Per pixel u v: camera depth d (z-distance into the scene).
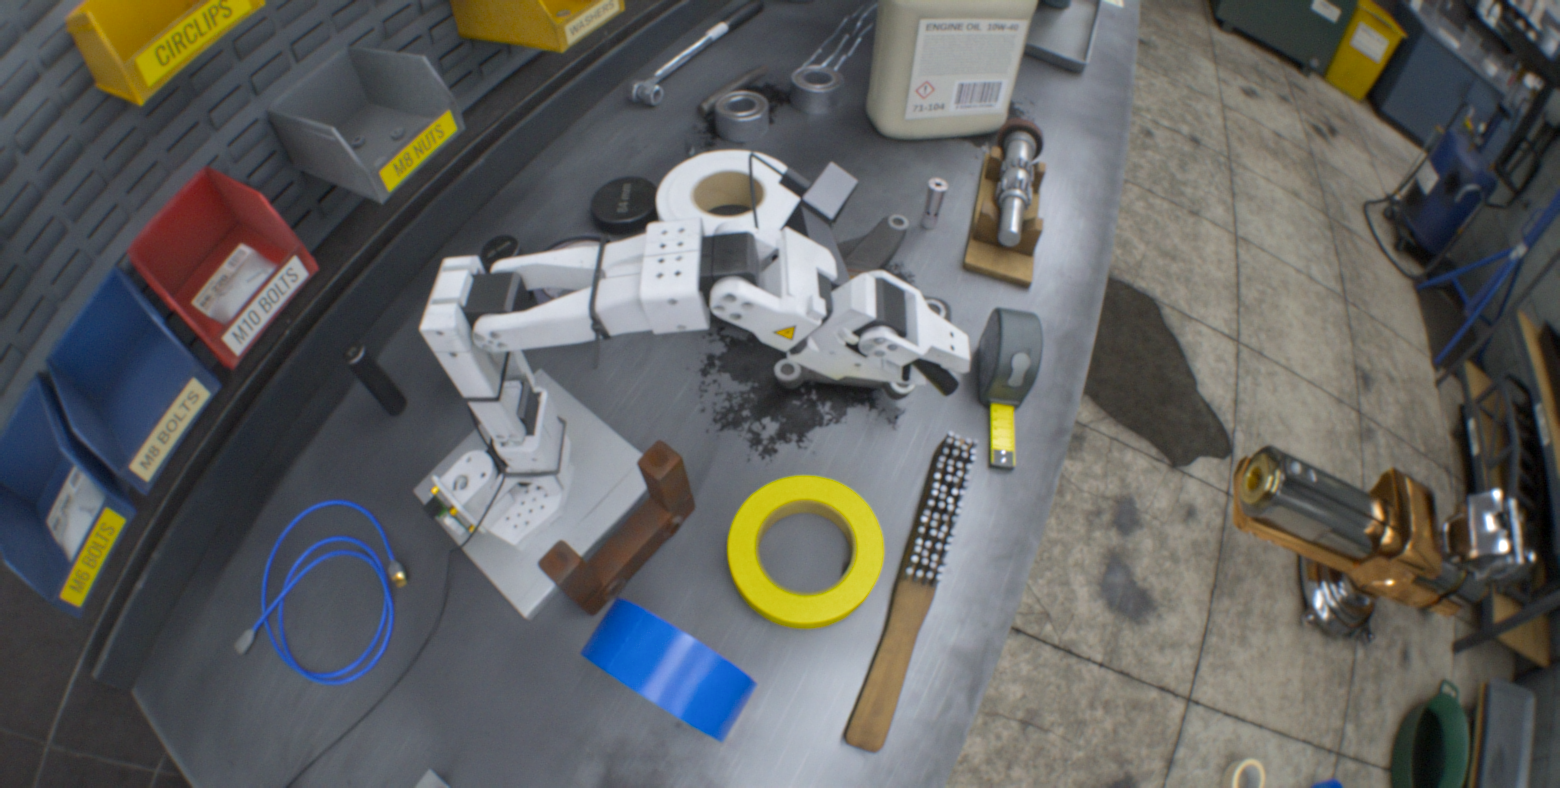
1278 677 1.228
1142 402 1.664
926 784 0.433
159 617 0.453
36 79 0.196
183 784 0.509
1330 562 1.138
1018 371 0.553
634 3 0.860
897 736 0.454
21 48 0.169
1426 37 2.170
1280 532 1.148
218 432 0.515
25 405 0.270
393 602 0.501
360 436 0.588
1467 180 1.571
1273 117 2.610
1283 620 1.306
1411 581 1.053
